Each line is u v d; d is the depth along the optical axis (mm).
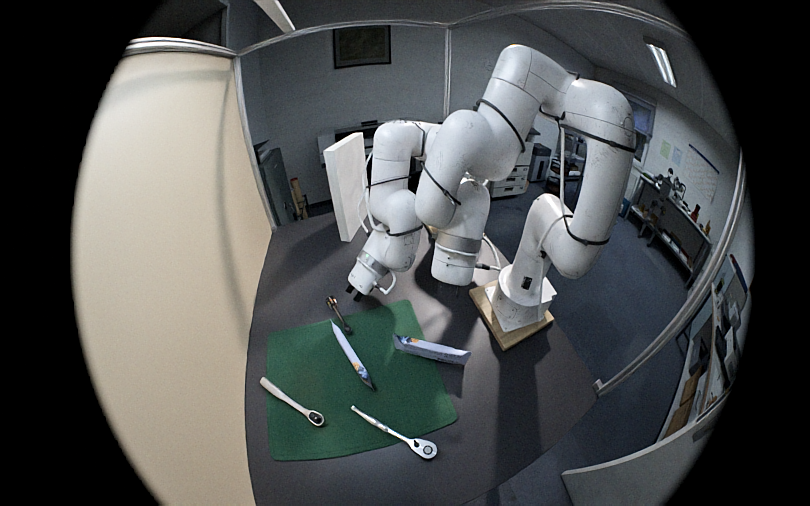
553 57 2202
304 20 1264
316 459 266
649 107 1594
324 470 253
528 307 419
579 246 230
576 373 366
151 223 154
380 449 296
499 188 2555
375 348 449
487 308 508
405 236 430
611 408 794
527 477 663
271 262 653
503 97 214
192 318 240
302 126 2018
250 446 247
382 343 459
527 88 196
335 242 726
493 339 461
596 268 1778
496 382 386
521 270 409
